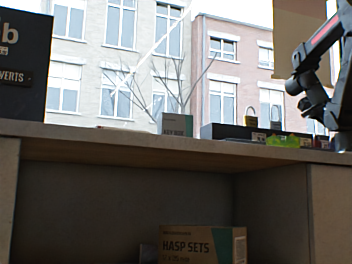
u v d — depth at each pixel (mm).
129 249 1164
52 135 761
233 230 943
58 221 1106
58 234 1100
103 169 1180
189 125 1241
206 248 954
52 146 870
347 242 992
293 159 960
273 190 1121
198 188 1282
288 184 1063
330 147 1436
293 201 1037
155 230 1204
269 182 1142
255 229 1182
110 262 1138
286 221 1055
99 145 842
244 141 1252
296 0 1755
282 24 1700
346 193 1019
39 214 1092
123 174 1199
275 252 1084
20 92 1173
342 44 1804
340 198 1009
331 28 1171
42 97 1194
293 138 1166
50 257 1082
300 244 996
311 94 1275
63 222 1111
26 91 1180
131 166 1202
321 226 971
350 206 1016
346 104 1107
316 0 1801
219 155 939
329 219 984
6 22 1196
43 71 1209
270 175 1141
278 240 1078
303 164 1016
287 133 1444
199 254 958
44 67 1213
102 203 1160
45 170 1119
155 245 1094
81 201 1139
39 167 1114
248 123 1433
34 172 1107
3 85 1159
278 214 1089
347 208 1012
